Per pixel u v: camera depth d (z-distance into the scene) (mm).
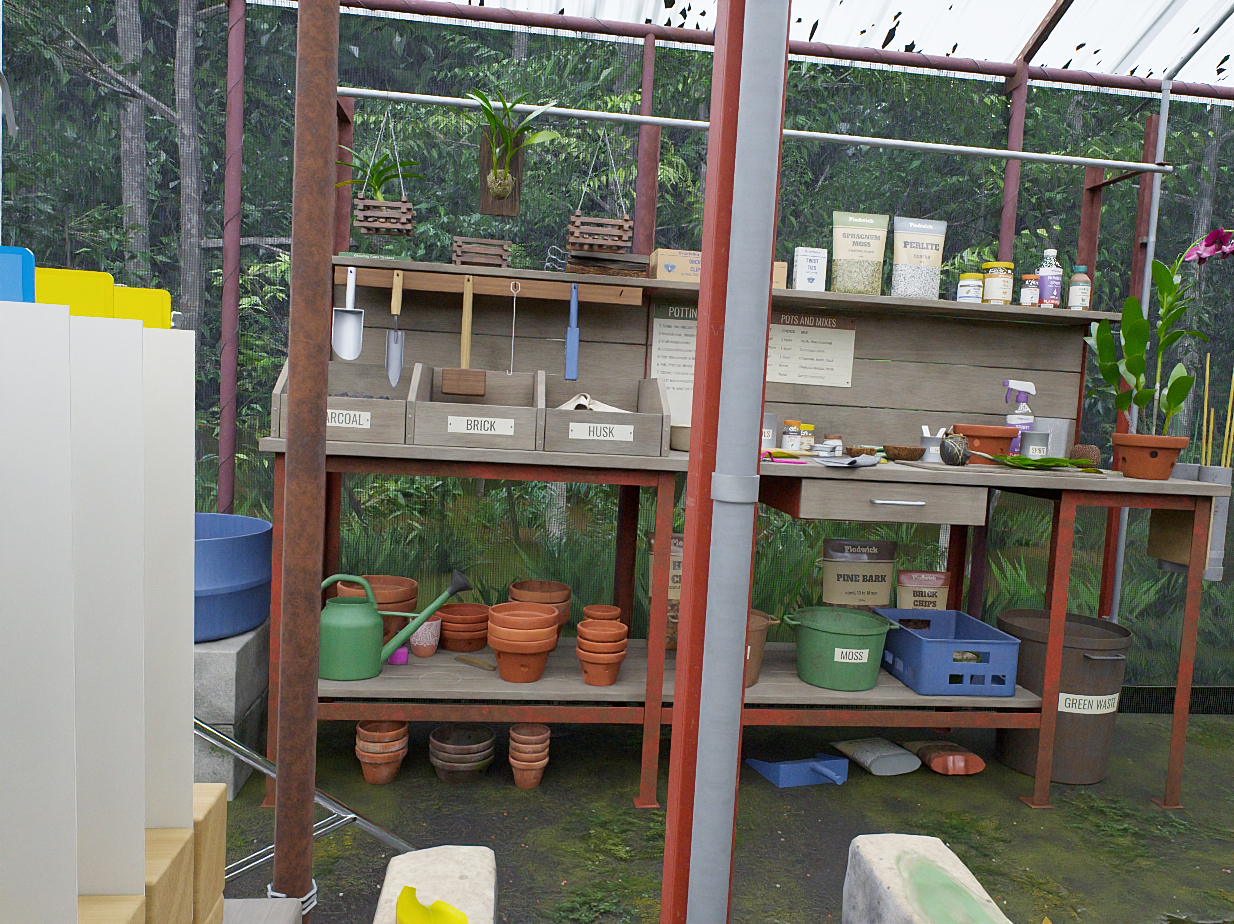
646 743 2186
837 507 2176
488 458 2058
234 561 2156
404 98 2262
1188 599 2326
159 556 265
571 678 2308
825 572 2693
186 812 276
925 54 2820
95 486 225
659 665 2174
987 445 2510
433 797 2183
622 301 2492
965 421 2825
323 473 370
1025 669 2508
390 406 2045
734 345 413
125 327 221
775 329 2726
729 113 422
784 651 2688
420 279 2424
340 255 2424
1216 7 2707
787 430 2760
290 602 367
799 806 2247
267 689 2380
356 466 2056
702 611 440
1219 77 2968
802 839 2074
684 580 458
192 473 263
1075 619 2725
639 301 2498
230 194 2601
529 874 1857
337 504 2636
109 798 235
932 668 2323
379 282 2412
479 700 2855
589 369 2673
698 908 432
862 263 2641
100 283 219
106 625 230
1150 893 1923
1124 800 2396
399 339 2400
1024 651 2508
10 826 197
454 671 2311
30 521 189
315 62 351
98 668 231
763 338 414
